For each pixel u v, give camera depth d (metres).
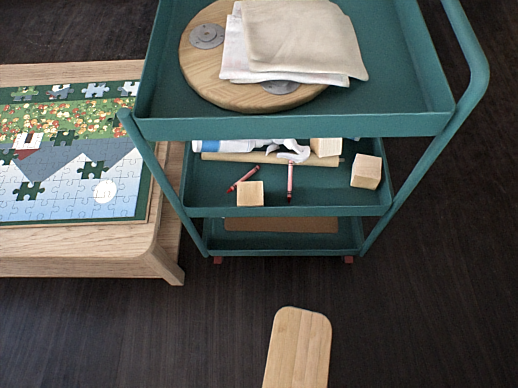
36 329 0.987
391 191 0.730
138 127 0.476
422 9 1.608
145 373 0.917
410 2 0.568
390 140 1.250
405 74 0.538
